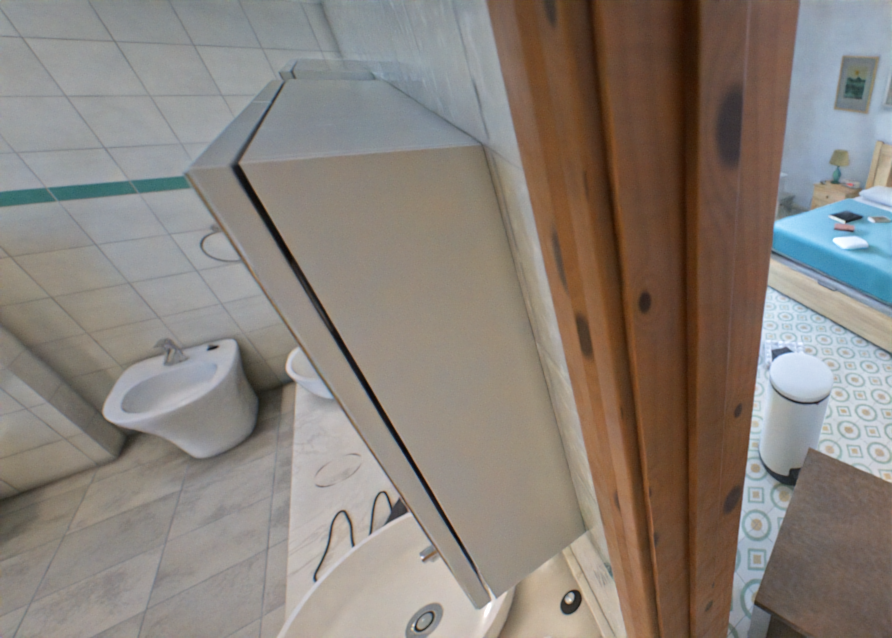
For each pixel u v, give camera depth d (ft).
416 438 1.196
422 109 1.465
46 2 4.647
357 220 0.900
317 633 2.524
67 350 5.719
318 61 3.742
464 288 1.119
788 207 18.357
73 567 4.863
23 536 5.123
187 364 6.203
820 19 14.851
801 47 15.800
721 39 0.559
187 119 5.641
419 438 1.202
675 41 0.552
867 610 3.770
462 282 1.109
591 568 2.365
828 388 5.673
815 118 16.341
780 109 0.758
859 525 4.469
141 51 5.187
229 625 4.473
